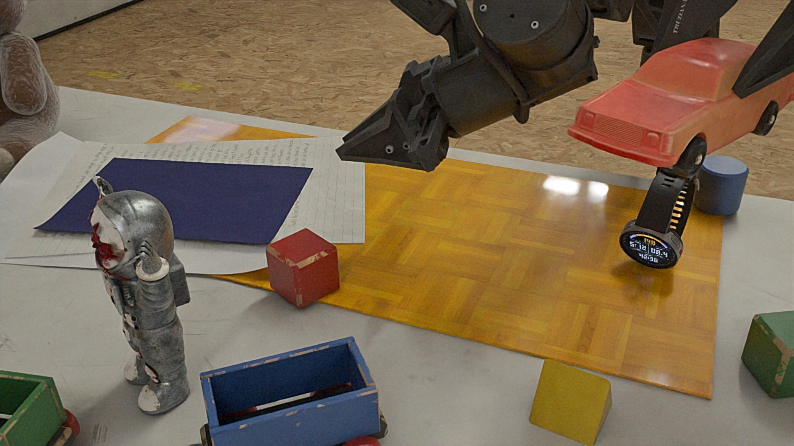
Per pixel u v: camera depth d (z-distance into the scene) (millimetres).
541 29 440
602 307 532
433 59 562
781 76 395
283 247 535
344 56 2736
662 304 534
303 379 425
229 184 700
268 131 807
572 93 2380
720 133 394
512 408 454
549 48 456
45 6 2958
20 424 379
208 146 775
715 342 502
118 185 703
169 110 871
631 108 381
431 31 510
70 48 2883
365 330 520
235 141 784
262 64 2679
